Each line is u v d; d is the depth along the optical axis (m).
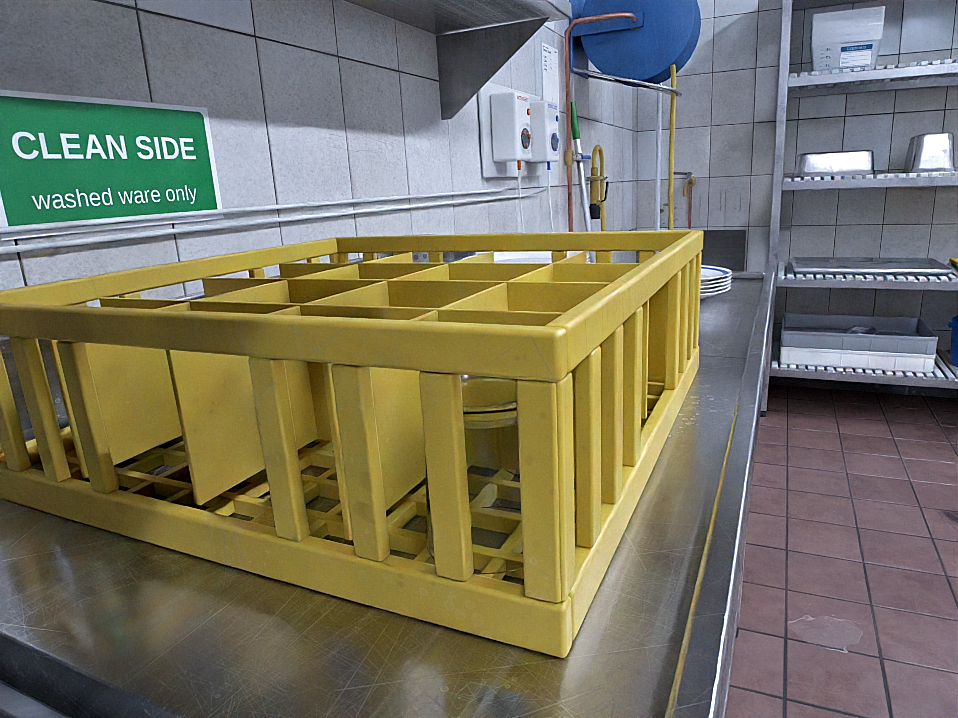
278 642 0.318
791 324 3.145
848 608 1.604
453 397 0.283
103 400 0.459
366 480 0.318
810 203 3.032
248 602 0.351
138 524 0.415
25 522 0.454
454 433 0.288
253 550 0.370
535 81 1.948
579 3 2.257
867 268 2.714
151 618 0.341
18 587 0.374
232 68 0.891
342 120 1.121
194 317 0.338
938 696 1.311
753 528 2.001
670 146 2.296
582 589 0.313
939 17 2.627
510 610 0.300
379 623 0.329
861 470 2.337
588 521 0.328
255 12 0.921
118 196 0.745
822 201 3.008
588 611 0.329
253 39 0.921
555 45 2.086
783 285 2.724
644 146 3.283
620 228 3.084
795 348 2.800
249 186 0.937
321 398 0.488
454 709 0.271
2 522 0.455
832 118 2.897
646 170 3.312
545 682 0.283
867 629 1.525
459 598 0.312
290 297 0.629
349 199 1.140
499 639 0.308
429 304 0.563
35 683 0.331
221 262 0.698
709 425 0.565
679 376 0.610
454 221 1.534
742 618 1.596
